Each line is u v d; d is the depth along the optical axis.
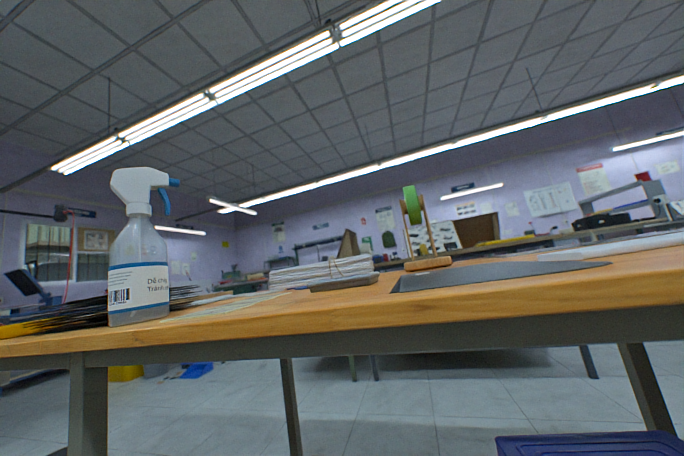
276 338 0.233
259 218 7.288
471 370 1.575
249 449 1.157
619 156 4.645
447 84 3.638
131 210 0.359
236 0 2.147
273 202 7.187
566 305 0.136
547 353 1.640
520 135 5.243
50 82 2.623
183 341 0.225
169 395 1.956
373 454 1.004
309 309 0.190
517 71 3.601
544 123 5.121
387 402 1.364
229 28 2.368
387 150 5.449
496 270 0.248
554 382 1.301
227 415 1.502
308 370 2.013
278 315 0.196
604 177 4.682
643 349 0.510
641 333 0.150
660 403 0.492
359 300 0.195
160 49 2.462
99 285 4.020
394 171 6.077
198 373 2.376
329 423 1.258
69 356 0.332
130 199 0.361
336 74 3.122
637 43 3.421
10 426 1.851
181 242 5.646
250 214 7.417
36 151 3.635
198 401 1.762
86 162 2.745
